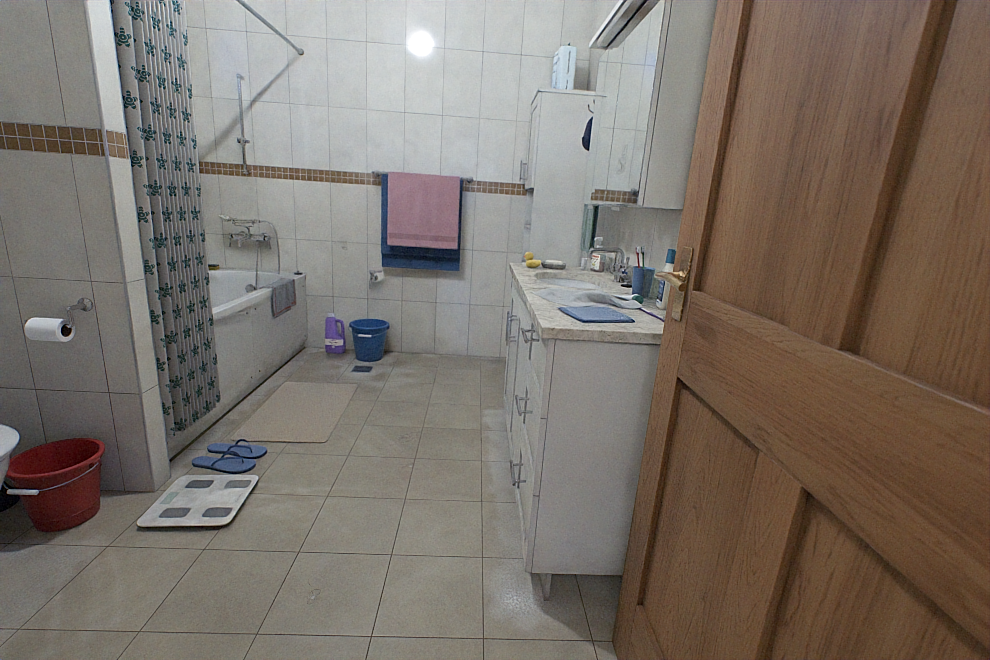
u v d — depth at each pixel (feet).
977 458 1.283
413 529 5.467
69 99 4.645
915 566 1.441
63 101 4.647
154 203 5.424
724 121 2.751
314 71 9.954
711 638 2.646
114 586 4.436
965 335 1.374
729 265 2.669
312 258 10.978
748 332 2.375
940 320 1.450
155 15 5.161
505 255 11.116
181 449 6.728
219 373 7.471
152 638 3.958
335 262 11.020
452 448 7.305
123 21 4.815
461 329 11.555
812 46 2.086
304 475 6.358
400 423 7.995
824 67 2.005
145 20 5.030
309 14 9.676
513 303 7.711
